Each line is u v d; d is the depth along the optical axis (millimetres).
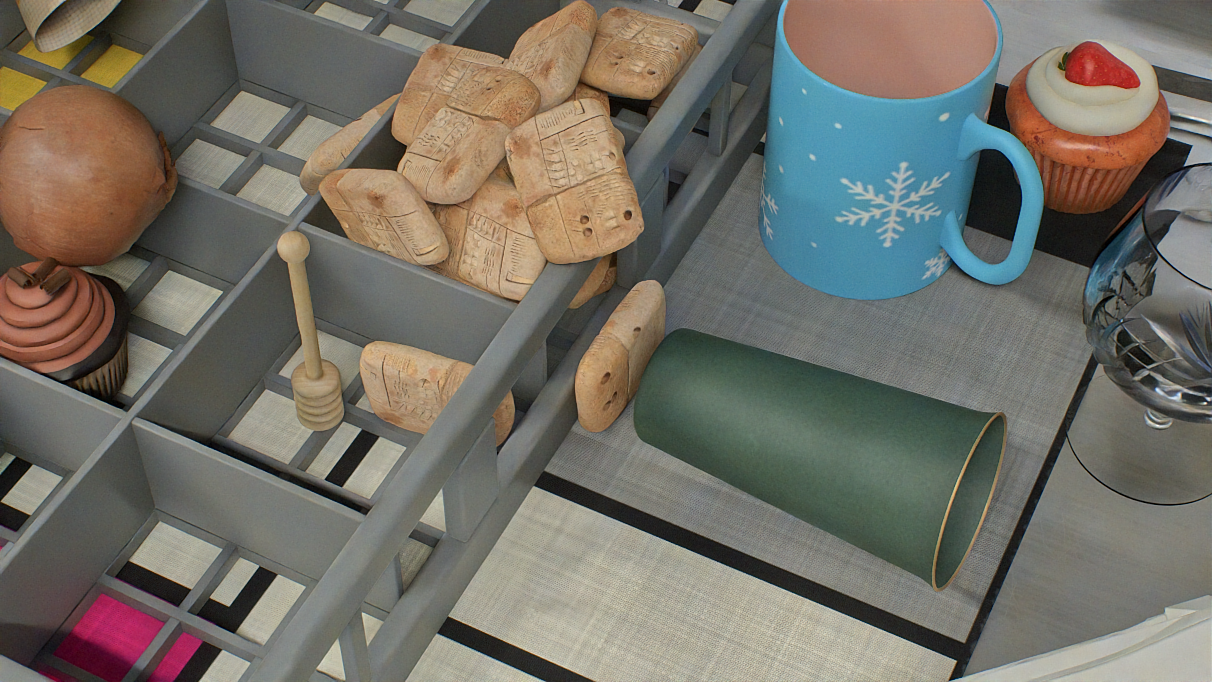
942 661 744
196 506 759
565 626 754
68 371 778
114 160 769
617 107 955
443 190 769
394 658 715
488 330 793
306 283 745
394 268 794
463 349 811
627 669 741
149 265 868
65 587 733
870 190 816
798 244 860
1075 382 838
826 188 824
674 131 805
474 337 801
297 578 761
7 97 957
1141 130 869
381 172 778
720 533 784
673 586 766
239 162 927
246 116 949
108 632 751
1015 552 778
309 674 643
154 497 771
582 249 739
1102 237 897
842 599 763
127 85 866
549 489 798
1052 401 831
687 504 793
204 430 792
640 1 965
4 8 955
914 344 852
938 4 846
